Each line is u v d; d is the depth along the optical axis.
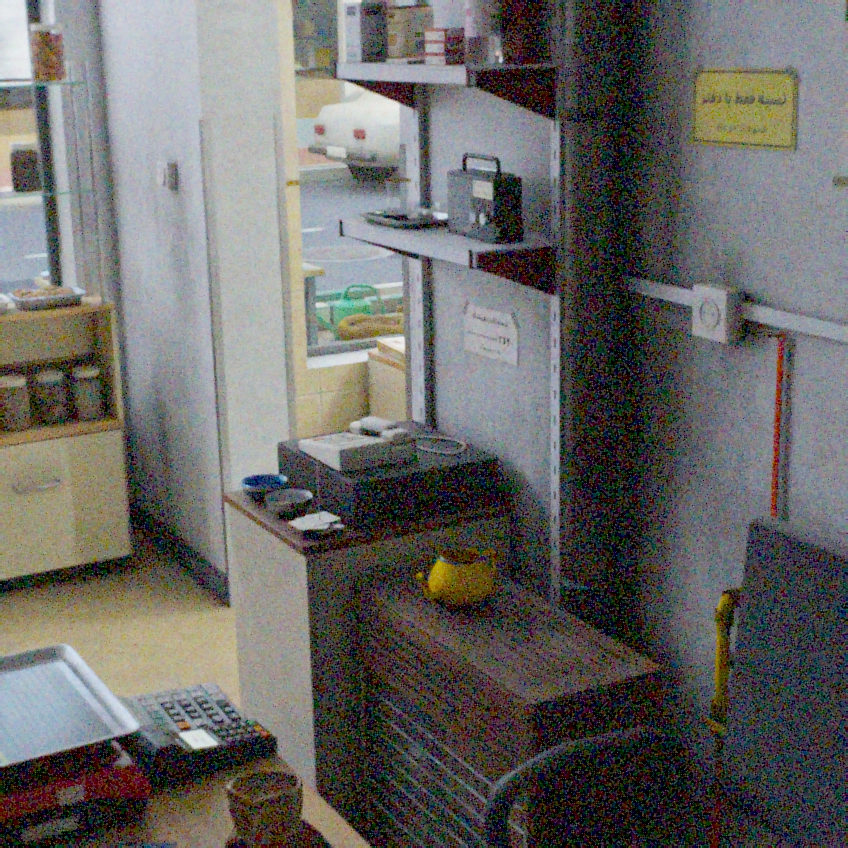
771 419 2.354
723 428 2.460
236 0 4.279
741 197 2.340
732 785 2.309
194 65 4.294
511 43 2.696
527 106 2.683
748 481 2.424
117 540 4.958
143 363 5.113
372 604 2.834
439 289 3.228
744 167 2.323
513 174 2.760
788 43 2.201
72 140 5.038
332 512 3.005
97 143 5.081
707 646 2.583
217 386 4.507
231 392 4.535
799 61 2.187
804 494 2.312
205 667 4.265
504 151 2.920
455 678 2.580
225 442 4.559
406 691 2.759
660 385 2.592
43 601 4.783
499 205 2.745
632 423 2.680
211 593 4.817
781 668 2.201
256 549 3.085
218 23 4.267
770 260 2.303
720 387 2.451
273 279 4.522
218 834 1.957
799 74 2.191
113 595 4.820
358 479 2.927
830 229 2.181
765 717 2.236
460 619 2.700
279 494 3.080
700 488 2.536
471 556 2.791
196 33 4.245
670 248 2.512
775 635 2.208
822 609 2.121
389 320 6.536
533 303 2.909
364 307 8.508
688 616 2.618
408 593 2.828
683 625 2.635
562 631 2.636
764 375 2.353
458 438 3.250
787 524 2.227
